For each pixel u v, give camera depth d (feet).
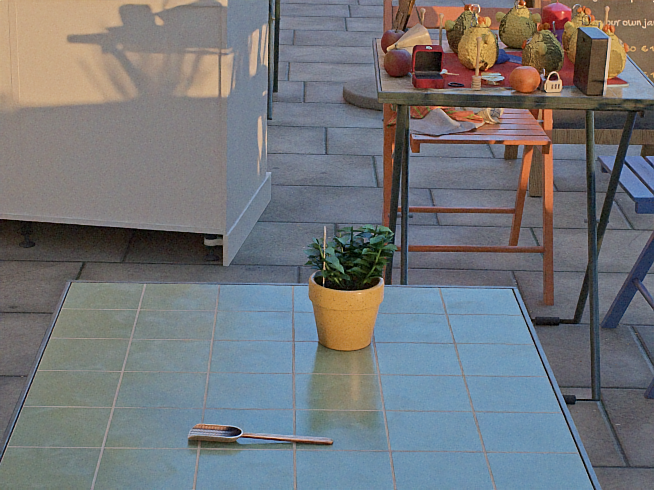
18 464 4.868
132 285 6.480
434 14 13.267
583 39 10.241
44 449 4.975
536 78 10.189
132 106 13.460
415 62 10.386
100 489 4.721
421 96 10.162
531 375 5.663
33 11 13.317
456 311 6.282
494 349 5.898
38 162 13.761
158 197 13.697
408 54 10.590
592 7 15.970
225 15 13.043
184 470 4.858
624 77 10.812
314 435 5.127
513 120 12.994
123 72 13.372
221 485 4.767
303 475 4.846
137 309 6.211
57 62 13.433
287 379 5.570
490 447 5.074
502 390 5.525
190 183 13.609
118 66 13.362
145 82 13.372
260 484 4.780
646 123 16.133
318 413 5.295
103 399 5.361
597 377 11.103
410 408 5.355
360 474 4.862
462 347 5.909
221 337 5.944
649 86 10.544
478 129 12.659
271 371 5.637
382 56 11.311
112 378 5.538
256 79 14.610
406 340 5.963
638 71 11.026
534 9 13.317
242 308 6.252
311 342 5.918
